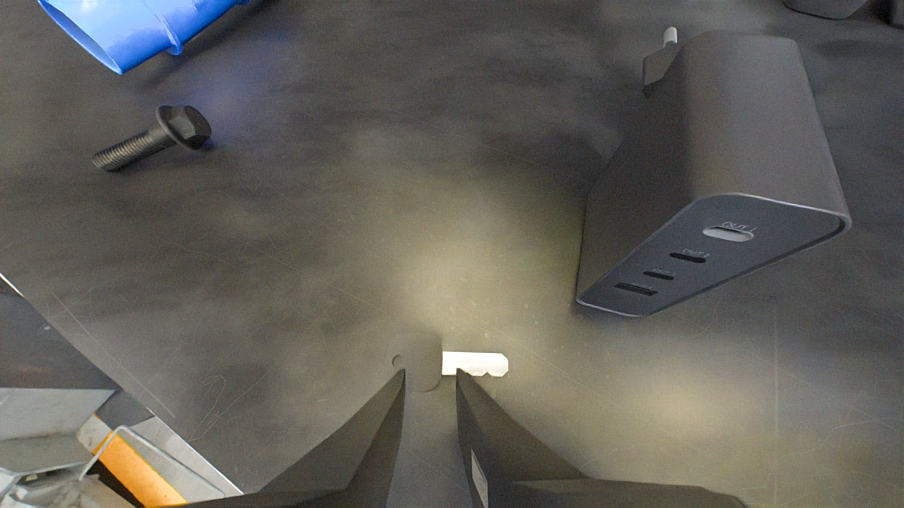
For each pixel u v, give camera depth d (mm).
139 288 146
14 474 821
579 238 152
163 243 156
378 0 249
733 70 77
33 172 179
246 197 168
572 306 138
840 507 106
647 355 128
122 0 182
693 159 70
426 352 128
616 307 131
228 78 211
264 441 117
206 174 175
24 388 818
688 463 112
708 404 120
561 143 179
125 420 1062
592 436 116
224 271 149
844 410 118
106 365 131
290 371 129
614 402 121
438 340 130
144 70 217
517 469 64
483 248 151
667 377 124
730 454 113
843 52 208
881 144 174
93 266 152
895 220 153
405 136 184
